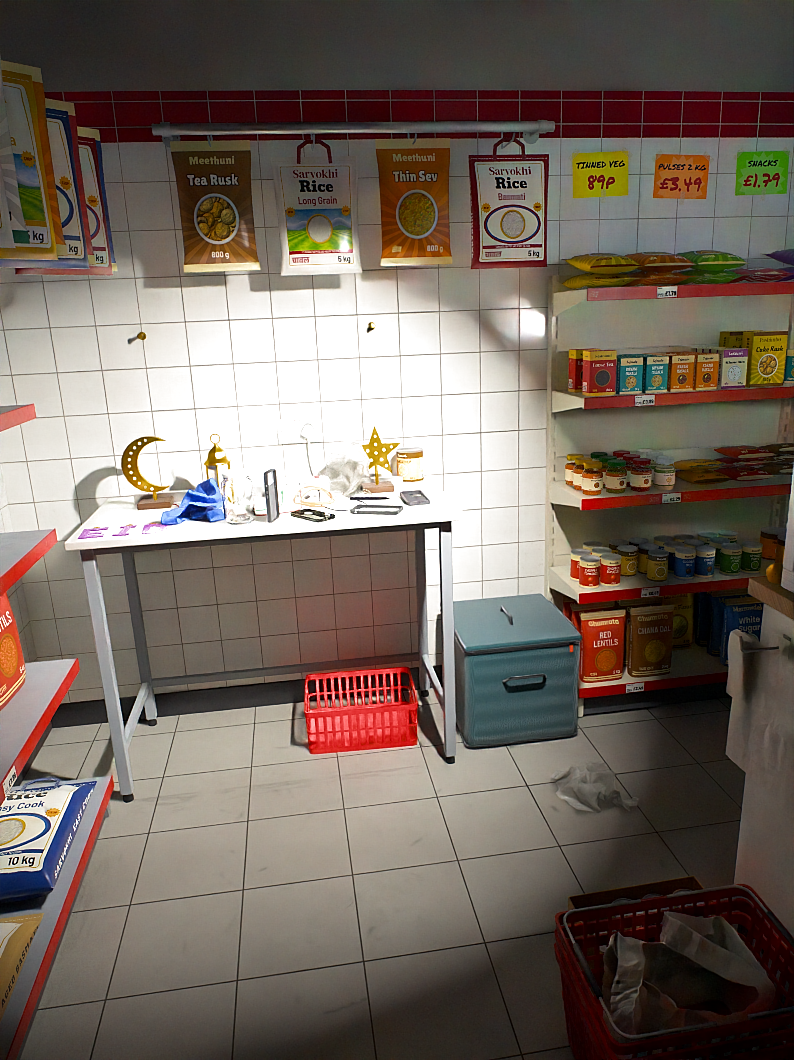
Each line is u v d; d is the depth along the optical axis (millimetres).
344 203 2362
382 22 2443
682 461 2834
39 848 1868
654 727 2758
